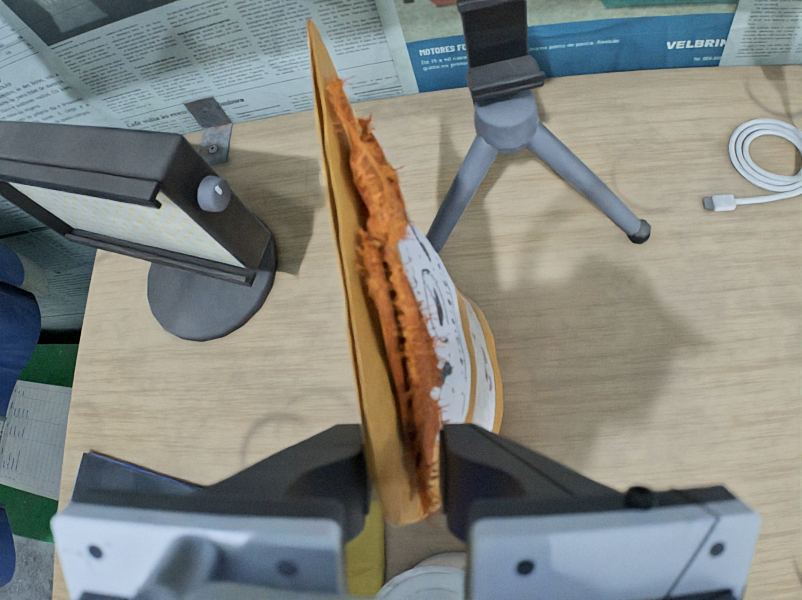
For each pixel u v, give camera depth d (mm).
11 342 600
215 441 386
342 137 172
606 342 350
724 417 316
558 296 368
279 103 466
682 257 357
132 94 446
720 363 328
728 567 71
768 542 283
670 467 314
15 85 419
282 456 123
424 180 422
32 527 897
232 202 302
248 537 71
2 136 290
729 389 321
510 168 409
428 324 204
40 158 272
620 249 369
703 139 383
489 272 385
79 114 466
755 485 297
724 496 75
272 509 78
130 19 367
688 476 310
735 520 69
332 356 389
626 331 349
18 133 286
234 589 57
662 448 319
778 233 346
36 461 941
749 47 379
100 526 72
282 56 414
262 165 463
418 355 152
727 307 338
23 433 970
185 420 397
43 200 340
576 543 70
